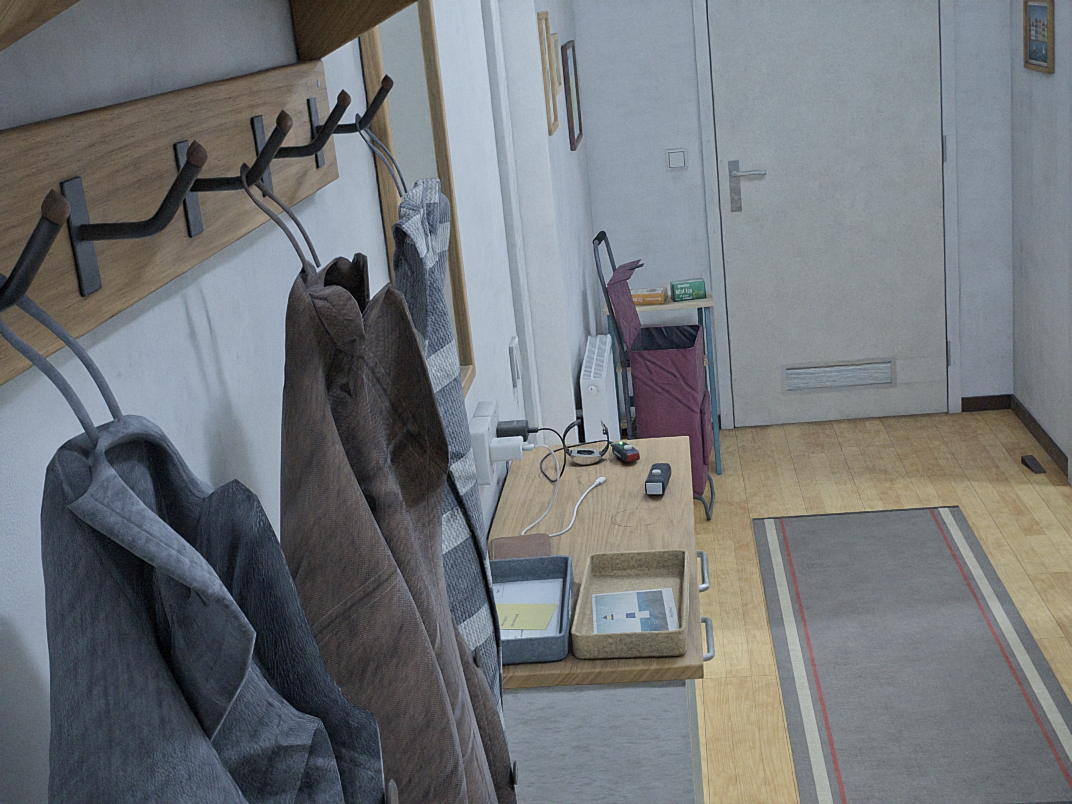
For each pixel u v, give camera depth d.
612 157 5.427
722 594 4.174
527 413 2.806
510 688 1.666
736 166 5.374
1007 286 5.441
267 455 1.095
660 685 1.658
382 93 1.217
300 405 0.896
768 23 5.219
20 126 0.700
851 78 5.250
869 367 5.574
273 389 1.124
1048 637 3.712
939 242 5.395
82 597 0.548
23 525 0.692
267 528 0.610
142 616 0.563
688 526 2.049
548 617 1.782
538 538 2.015
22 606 0.685
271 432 1.110
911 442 5.302
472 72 2.412
